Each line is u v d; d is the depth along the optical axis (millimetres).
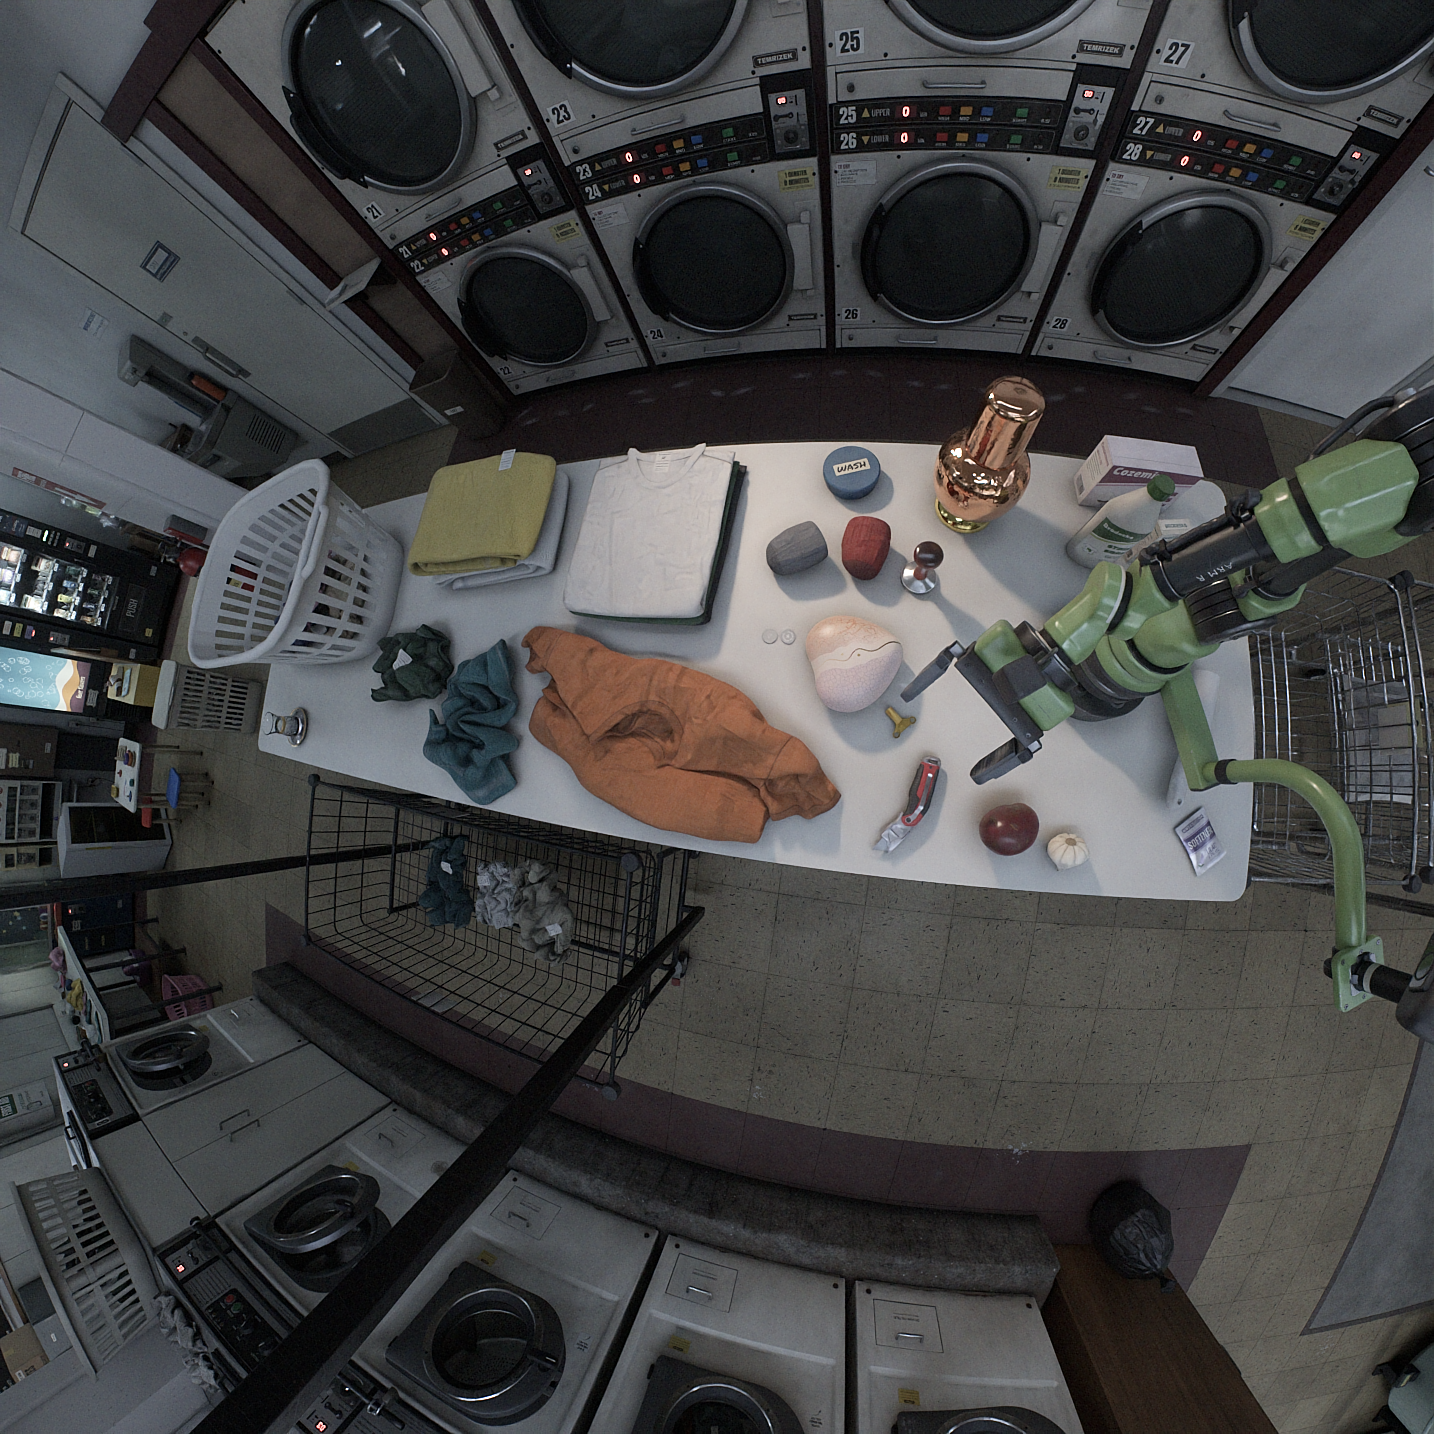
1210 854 485
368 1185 958
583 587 723
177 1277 491
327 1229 752
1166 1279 675
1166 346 1081
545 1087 490
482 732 742
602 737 691
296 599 641
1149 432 1293
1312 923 964
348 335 1477
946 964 1313
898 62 566
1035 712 314
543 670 749
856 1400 621
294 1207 839
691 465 715
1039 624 597
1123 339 1130
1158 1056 1072
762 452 736
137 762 2110
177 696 1855
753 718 618
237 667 2551
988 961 1280
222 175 655
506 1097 1597
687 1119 1444
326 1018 1740
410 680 796
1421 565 899
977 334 1357
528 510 720
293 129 612
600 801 732
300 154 686
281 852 2171
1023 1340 706
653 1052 1507
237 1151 953
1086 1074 1134
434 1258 881
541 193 986
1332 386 938
